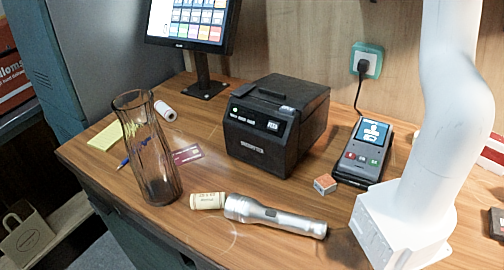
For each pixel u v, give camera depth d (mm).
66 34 598
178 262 592
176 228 465
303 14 678
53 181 1476
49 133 1437
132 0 727
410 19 549
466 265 371
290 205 498
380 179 499
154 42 754
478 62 512
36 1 509
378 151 532
